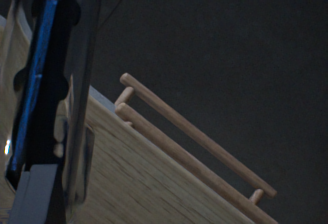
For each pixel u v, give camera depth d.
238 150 1.290
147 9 1.280
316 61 1.353
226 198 0.481
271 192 0.627
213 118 1.286
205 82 1.290
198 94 1.284
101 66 1.246
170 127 1.263
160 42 1.279
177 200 0.366
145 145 0.365
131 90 0.607
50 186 0.147
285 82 1.331
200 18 1.304
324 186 1.324
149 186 0.363
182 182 0.368
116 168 0.360
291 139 1.319
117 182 0.359
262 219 0.482
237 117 1.297
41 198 0.143
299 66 1.342
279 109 1.321
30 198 0.143
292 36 1.347
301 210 1.306
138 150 0.364
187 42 1.292
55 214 0.149
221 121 1.289
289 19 1.350
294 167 1.313
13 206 0.143
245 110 1.303
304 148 1.323
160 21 1.284
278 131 1.314
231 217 0.372
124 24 1.266
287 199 1.302
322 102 1.345
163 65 1.274
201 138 0.617
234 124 1.294
